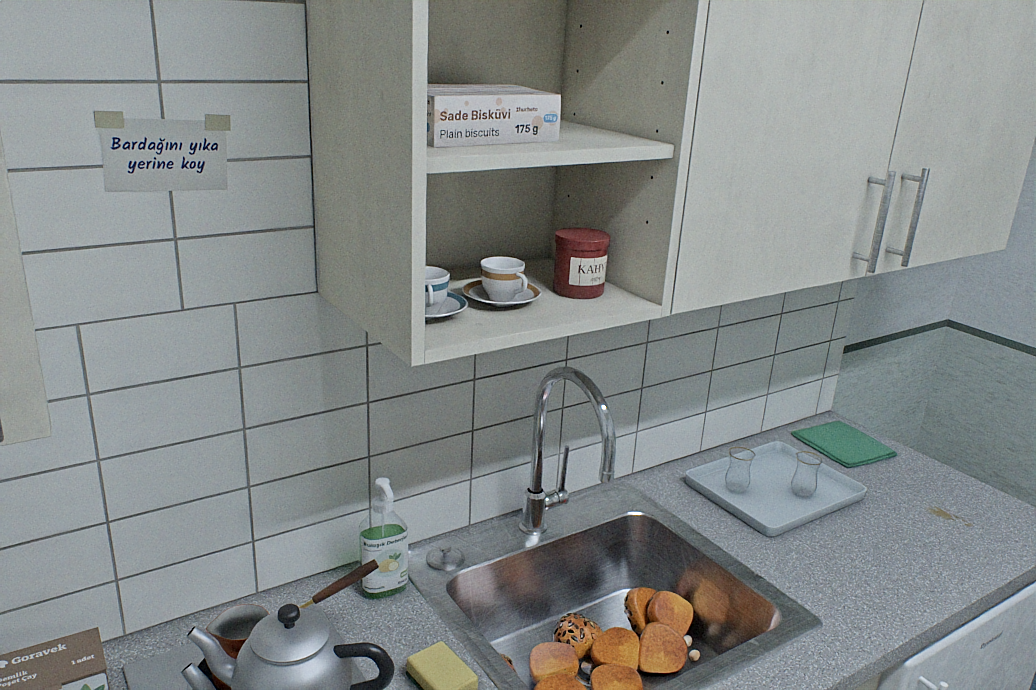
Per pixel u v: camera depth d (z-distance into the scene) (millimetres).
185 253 1126
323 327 1274
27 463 1105
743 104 1164
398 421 1409
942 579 1496
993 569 1531
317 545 1404
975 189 1567
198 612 1322
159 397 1172
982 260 2212
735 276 1277
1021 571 1530
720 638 1520
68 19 966
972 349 2274
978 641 1517
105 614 1237
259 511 1321
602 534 1618
